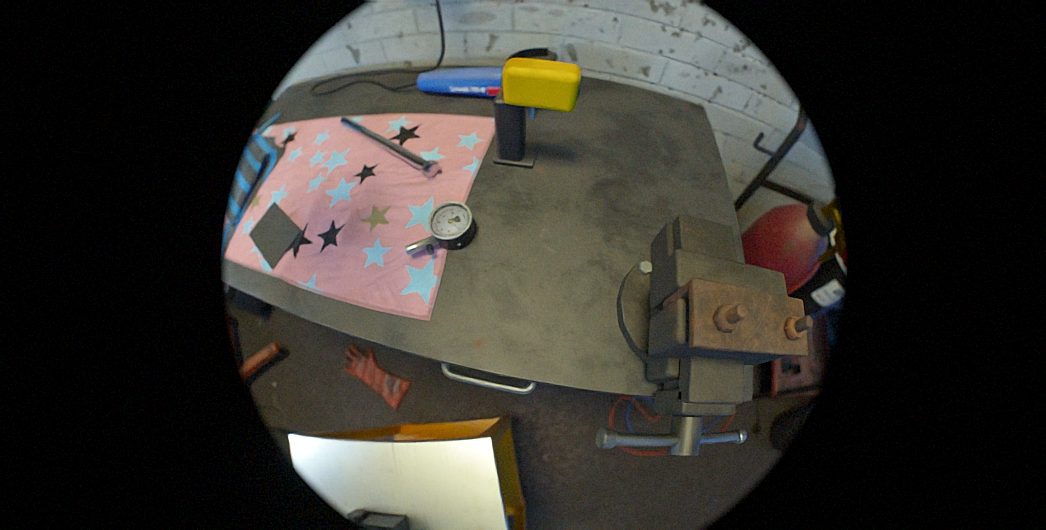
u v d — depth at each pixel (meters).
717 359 0.216
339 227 0.374
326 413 1.019
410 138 0.453
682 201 0.411
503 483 0.841
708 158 0.459
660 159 0.448
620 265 0.362
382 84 0.530
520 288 0.346
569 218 0.390
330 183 0.410
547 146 0.448
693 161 0.452
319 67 0.580
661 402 0.251
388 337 0.315
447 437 0.902
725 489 0.908
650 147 0.459
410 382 1.102
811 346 0.975
